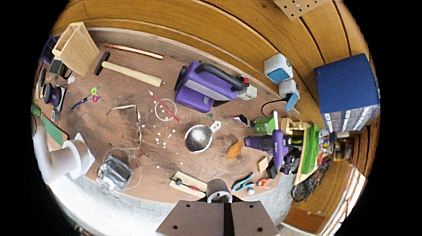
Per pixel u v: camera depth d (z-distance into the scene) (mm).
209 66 169
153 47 337
